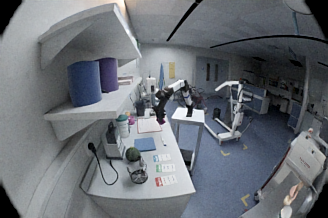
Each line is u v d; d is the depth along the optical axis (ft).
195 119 3.897
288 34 2.508
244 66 16.728
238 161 5.150
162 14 5.428
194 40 11.514
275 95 13.400
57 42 0.595
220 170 4.811
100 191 1.310
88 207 1.112
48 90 0.820
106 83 1.531
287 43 3.684
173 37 10.865
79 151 1.196
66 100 1.212
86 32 0.827
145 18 5.928
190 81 16.280
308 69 3.031
